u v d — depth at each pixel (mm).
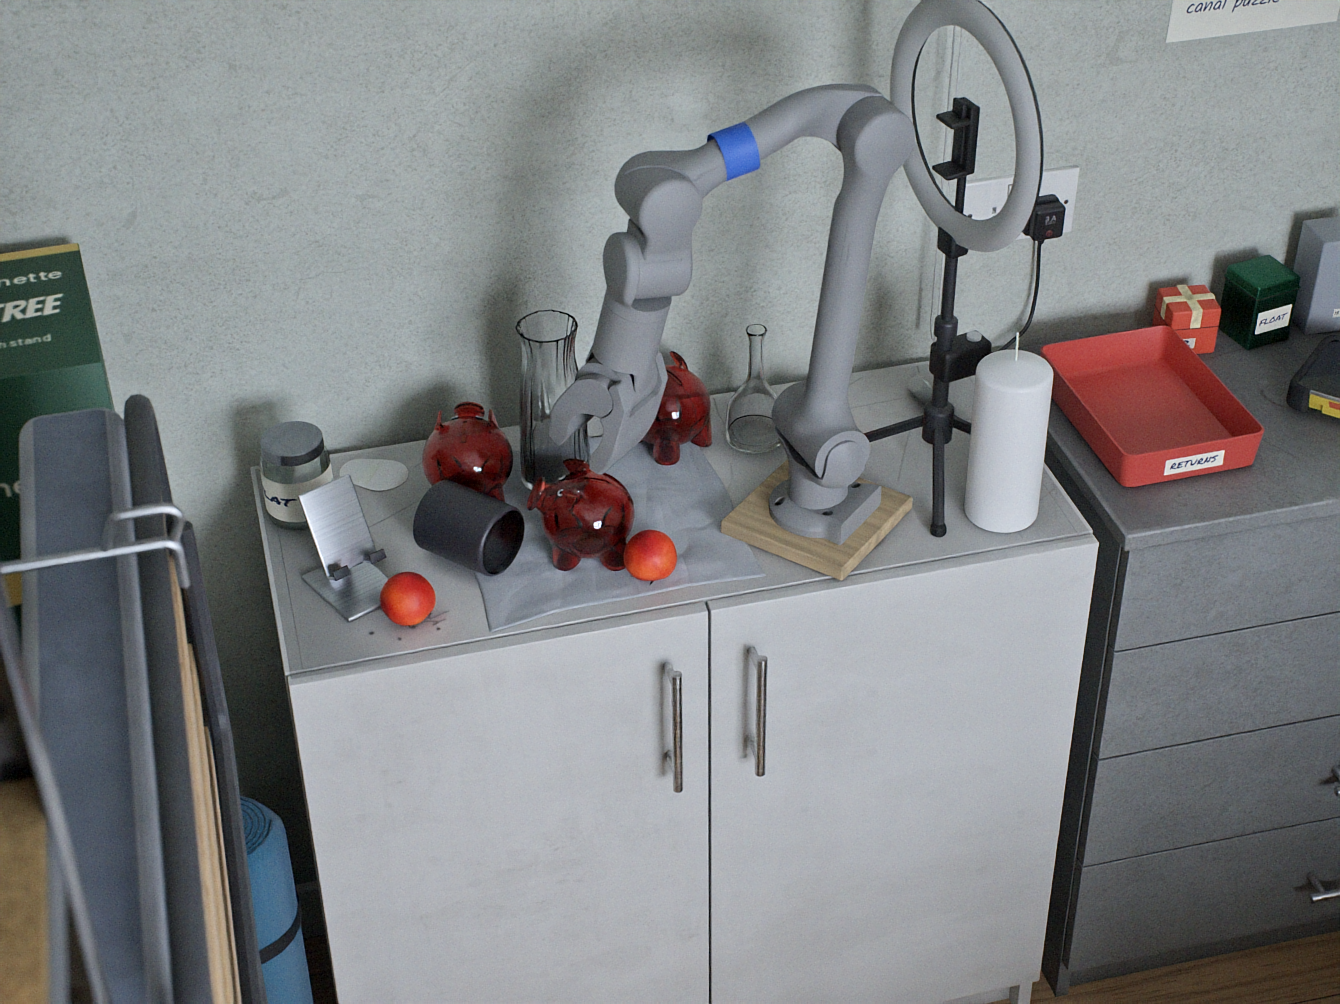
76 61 2067
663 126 2273
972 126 2068
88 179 2141
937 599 2230
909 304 2500
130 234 2188
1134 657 2380
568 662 2147
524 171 2261
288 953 2314
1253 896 2698
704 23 2214
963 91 2346
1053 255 2512
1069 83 2376
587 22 2179
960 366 2242
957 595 2234
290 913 2294
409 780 2186
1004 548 2239
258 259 2242
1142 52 2377
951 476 2340
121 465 1659
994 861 2510
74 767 1373
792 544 2212
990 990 2655
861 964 2559
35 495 1619
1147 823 2559
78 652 1466
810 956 2526
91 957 988
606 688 2182
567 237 2323
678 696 2155
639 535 2176
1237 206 2540
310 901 2807
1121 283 2564
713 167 1935
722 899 2424
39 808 930
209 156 2159
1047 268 2522
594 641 2140
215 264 2232
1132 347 2501
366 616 2154
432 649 2116
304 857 2778
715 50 2236
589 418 2141
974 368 2254
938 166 2107
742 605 2164
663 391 2112
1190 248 2560
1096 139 2430
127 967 1237
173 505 1494
